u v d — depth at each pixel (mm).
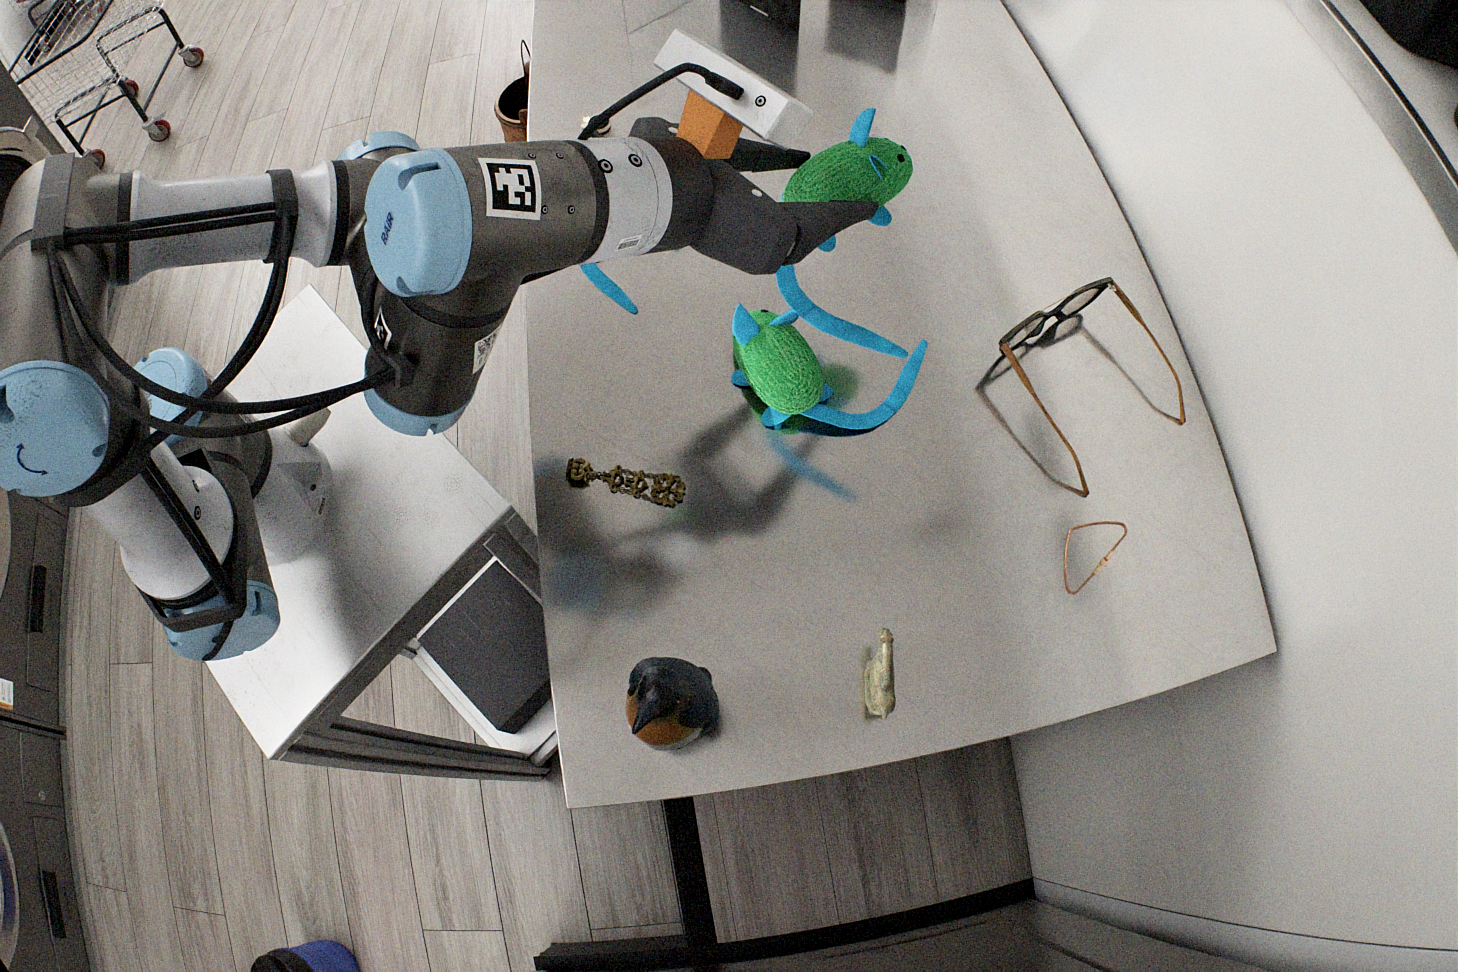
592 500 625
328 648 592
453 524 633
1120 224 734
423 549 625
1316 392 500
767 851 1272
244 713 567
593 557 607
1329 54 380
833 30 842
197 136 2198
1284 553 563
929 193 742
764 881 1251
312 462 620
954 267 708
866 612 591
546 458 638
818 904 1233
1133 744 866
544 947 1322
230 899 1307
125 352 1850
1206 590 591
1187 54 560
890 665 529
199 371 473
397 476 649
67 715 1438
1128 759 880
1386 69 342
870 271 705
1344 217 427
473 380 393
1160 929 768
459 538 629
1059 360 672
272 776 1430
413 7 2390
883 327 683
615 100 795
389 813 1416
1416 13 323
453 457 656
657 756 551
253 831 1377
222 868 1335
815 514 620
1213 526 612
